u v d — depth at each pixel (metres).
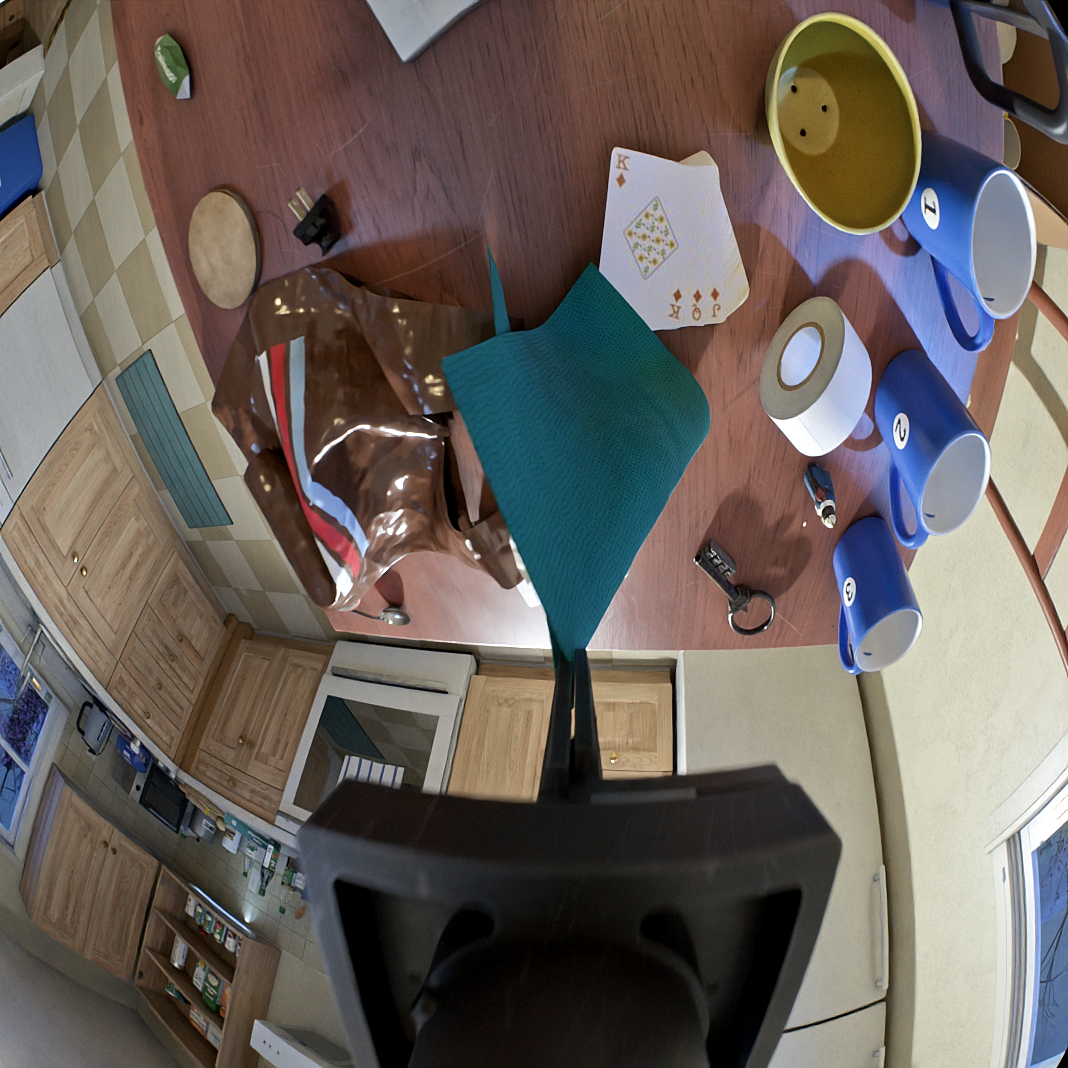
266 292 0.316
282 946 1.761
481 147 0.245
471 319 0.272
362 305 0.271
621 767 1.559
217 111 0.225
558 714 0.109
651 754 1.561
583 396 0.252
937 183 0.130
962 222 0.116
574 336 0.286
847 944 0.826
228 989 1.404
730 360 0.298
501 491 0.150
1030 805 0.337
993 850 0.429
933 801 0.753
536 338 0.257
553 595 0.157
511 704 1.815
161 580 1.828
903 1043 0.498
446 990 0.059
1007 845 0.383
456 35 0.200
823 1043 0.672
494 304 0.197
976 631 0.661
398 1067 0.074
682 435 0.269
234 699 2.066
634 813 0.071
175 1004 1.420
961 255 0.128
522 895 0.060
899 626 0.317
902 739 0.990
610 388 0.270
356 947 0.070
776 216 0.228
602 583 0.186
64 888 0.993
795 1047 0.705
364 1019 0.067
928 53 0.105
